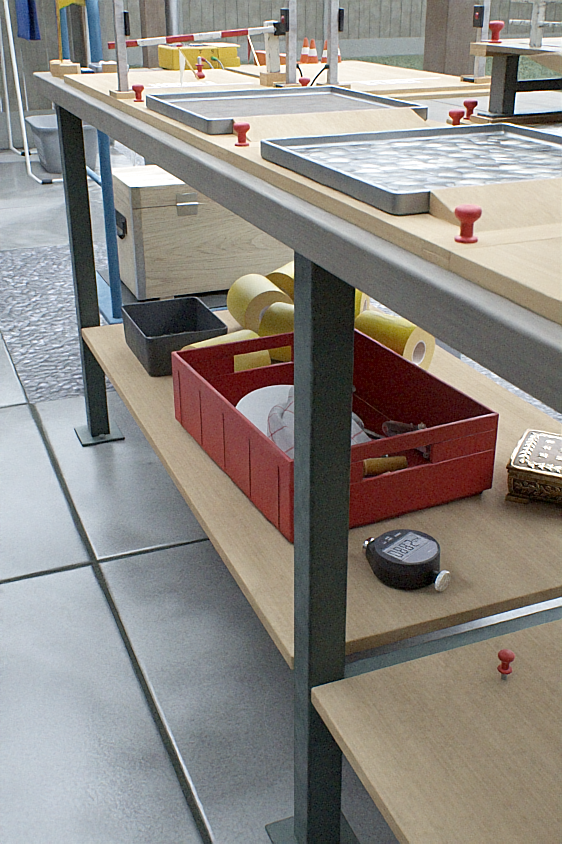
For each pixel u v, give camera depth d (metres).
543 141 0.851
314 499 0.846
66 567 1.567
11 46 4.345
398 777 0.821
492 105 1.016
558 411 0.441
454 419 1.303
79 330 1.915
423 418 1.375
